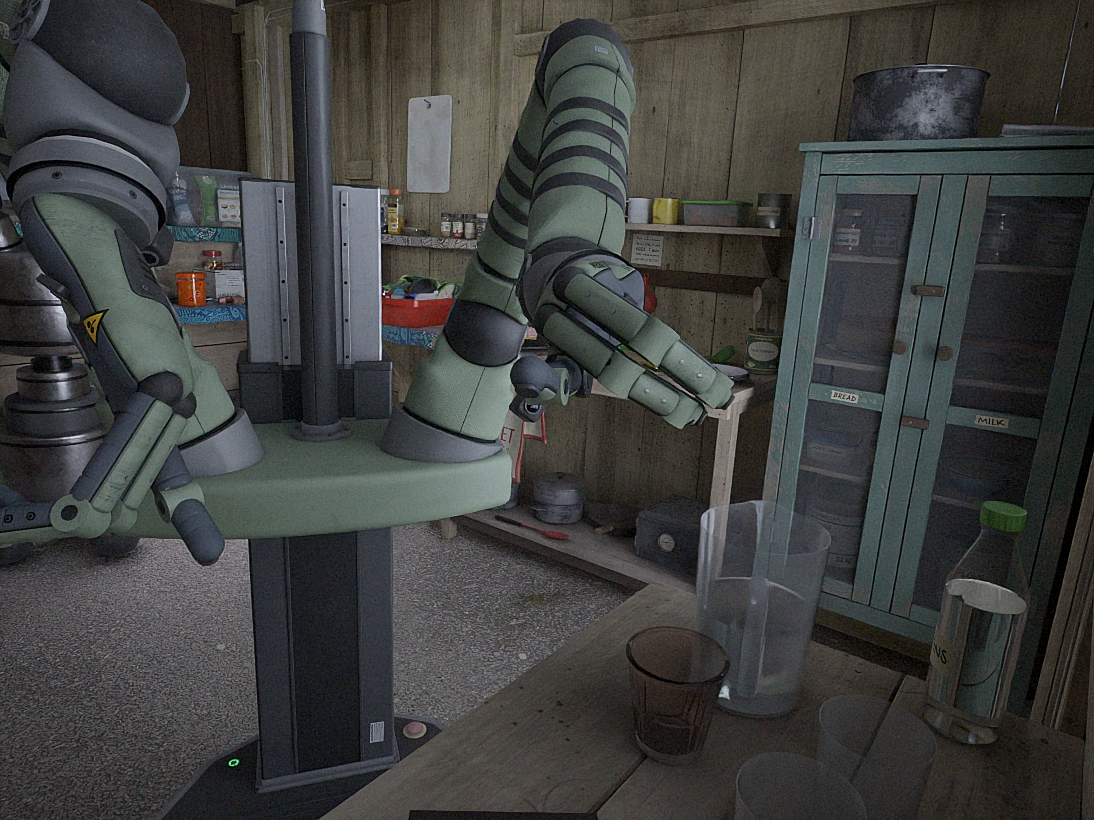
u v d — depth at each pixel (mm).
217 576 2636
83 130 341
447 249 3408
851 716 703
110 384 346
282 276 1127
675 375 315
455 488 1015
